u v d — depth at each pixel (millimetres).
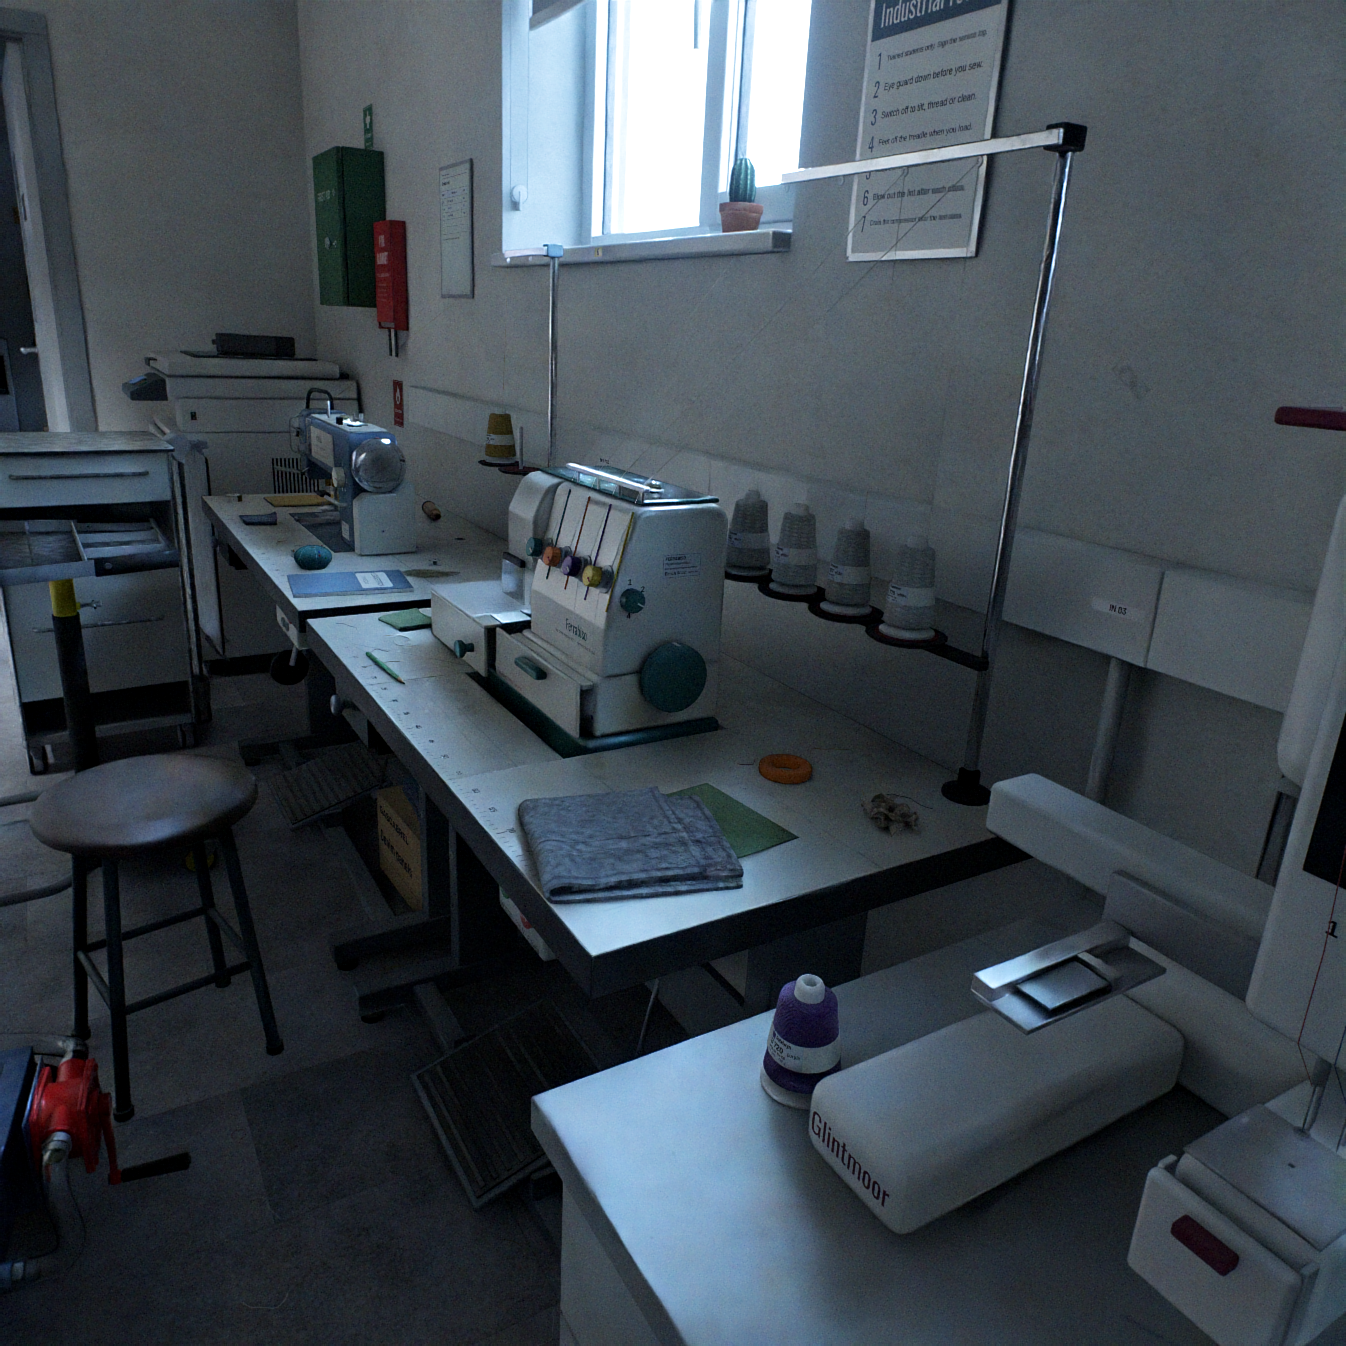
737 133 1873
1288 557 914
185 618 2837
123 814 1543
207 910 1865
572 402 2119
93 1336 1277
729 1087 768
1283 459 908
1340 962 443
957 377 1220
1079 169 1048
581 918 869
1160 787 1052
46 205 3435
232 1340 1281
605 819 1008
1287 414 663
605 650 1188
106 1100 1423
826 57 1348
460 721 1279
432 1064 1660
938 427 1256
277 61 3655
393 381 3174
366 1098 1687
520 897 943
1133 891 664
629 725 1234
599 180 2350
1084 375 1071
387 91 2899
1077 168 1049
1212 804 1005
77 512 2956
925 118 1205
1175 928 640
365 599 1800
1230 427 945
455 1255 1414
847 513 1348
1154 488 1018
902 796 1133
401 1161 1566
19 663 2644
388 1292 1355
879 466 1354
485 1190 1426
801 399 1476
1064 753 1151
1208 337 953
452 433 2632
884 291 1307
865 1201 646
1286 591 904
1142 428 1022
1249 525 941
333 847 2379
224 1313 1315
